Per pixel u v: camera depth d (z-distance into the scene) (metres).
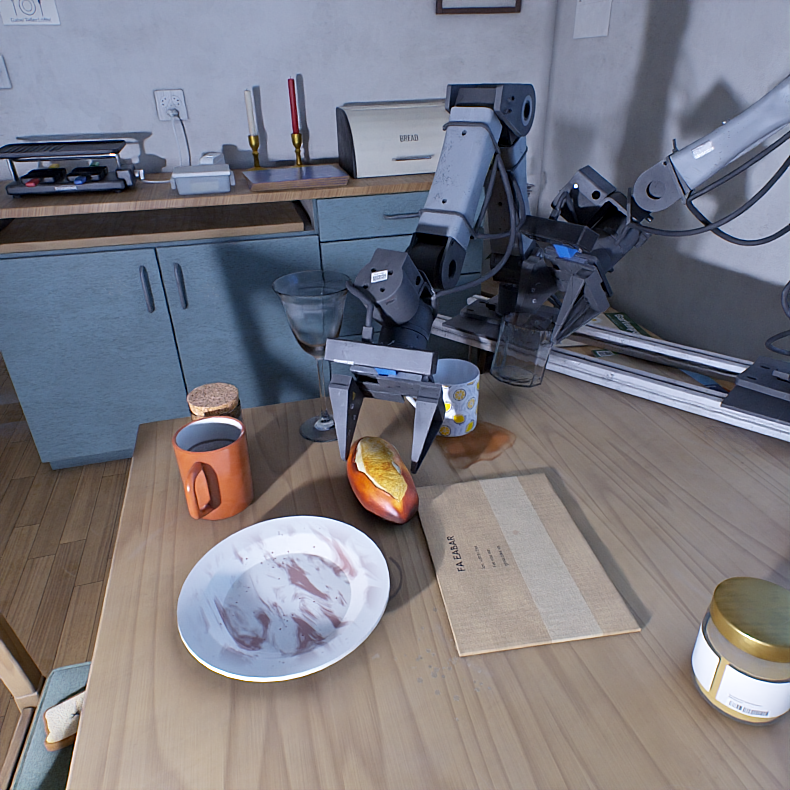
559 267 0.905
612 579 0.628
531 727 0.496
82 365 1.889
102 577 1.660
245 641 0.566
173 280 1.840
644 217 0.891
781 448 0.824
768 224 1.468
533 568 0.637
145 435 0.881
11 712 1.333
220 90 2.056
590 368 0.981
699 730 0.493
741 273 1.563
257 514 0.725
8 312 1.768
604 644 0.562
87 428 1.986
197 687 0.532
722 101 1.551
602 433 0.862
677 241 1.767
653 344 1.040
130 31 1.925
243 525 0.709
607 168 2.038
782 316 1.465
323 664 0.522
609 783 0.459
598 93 2.034
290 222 1.877
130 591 0.628
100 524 1.845
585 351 1.772
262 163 2.189
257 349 2.008
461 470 0.792
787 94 0.724
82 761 0.481
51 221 1.921
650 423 0.882
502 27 2.191
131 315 1.857
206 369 1.995
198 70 2.015
